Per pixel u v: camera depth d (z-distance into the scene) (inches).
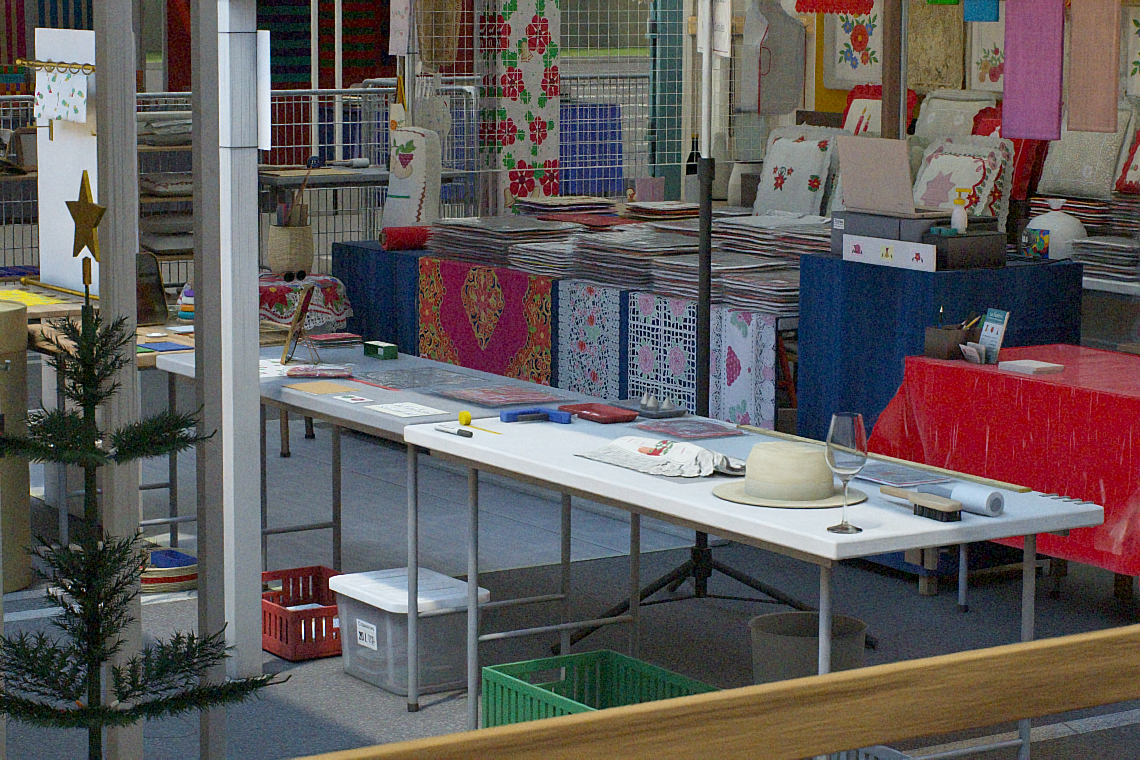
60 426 178.34
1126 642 95.71
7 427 334.33
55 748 270.18
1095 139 423.67
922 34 472.18
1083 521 232.11
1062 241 414.39
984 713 92.64
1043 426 309.62
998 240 338.23
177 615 325.87
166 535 371.07
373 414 280.14
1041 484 310.47
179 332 340.54
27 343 338.16
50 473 390.39
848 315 345.71
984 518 227.60
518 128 475.73
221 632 186.70
